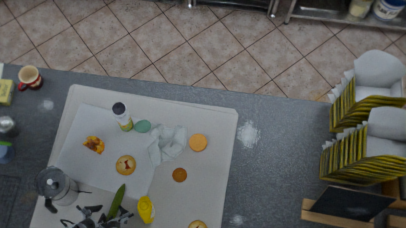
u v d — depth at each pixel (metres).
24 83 1.914
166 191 1.826
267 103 1.982
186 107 1.962
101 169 1.856
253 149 1.904
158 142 1.852
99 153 1.867
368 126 1.477
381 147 1.509
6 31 3.103
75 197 1.784
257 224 1.791
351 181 1.767
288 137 1.926
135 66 3.019
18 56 3.034
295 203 1.824
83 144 1.877
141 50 3.064
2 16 3.147
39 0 3.199
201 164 1.870
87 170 1.853
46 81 2.006
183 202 1.812
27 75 1.972
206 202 1.813
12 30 3.107
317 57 3.065
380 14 2.975
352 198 1.600
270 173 1.868
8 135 1.871
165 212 1.796
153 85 2.006
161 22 3.148
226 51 3.071
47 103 1.967
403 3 2.851
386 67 1.585
